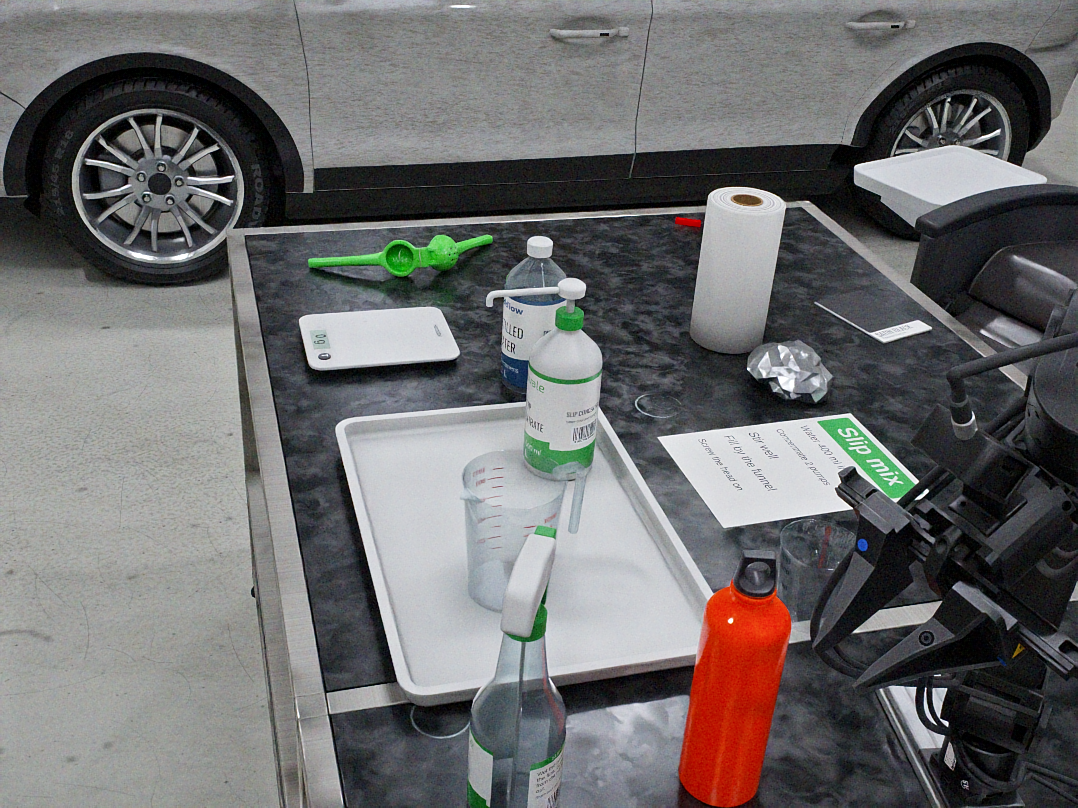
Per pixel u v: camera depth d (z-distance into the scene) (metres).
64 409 3.139
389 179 3.818
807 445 1.642
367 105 3.678
